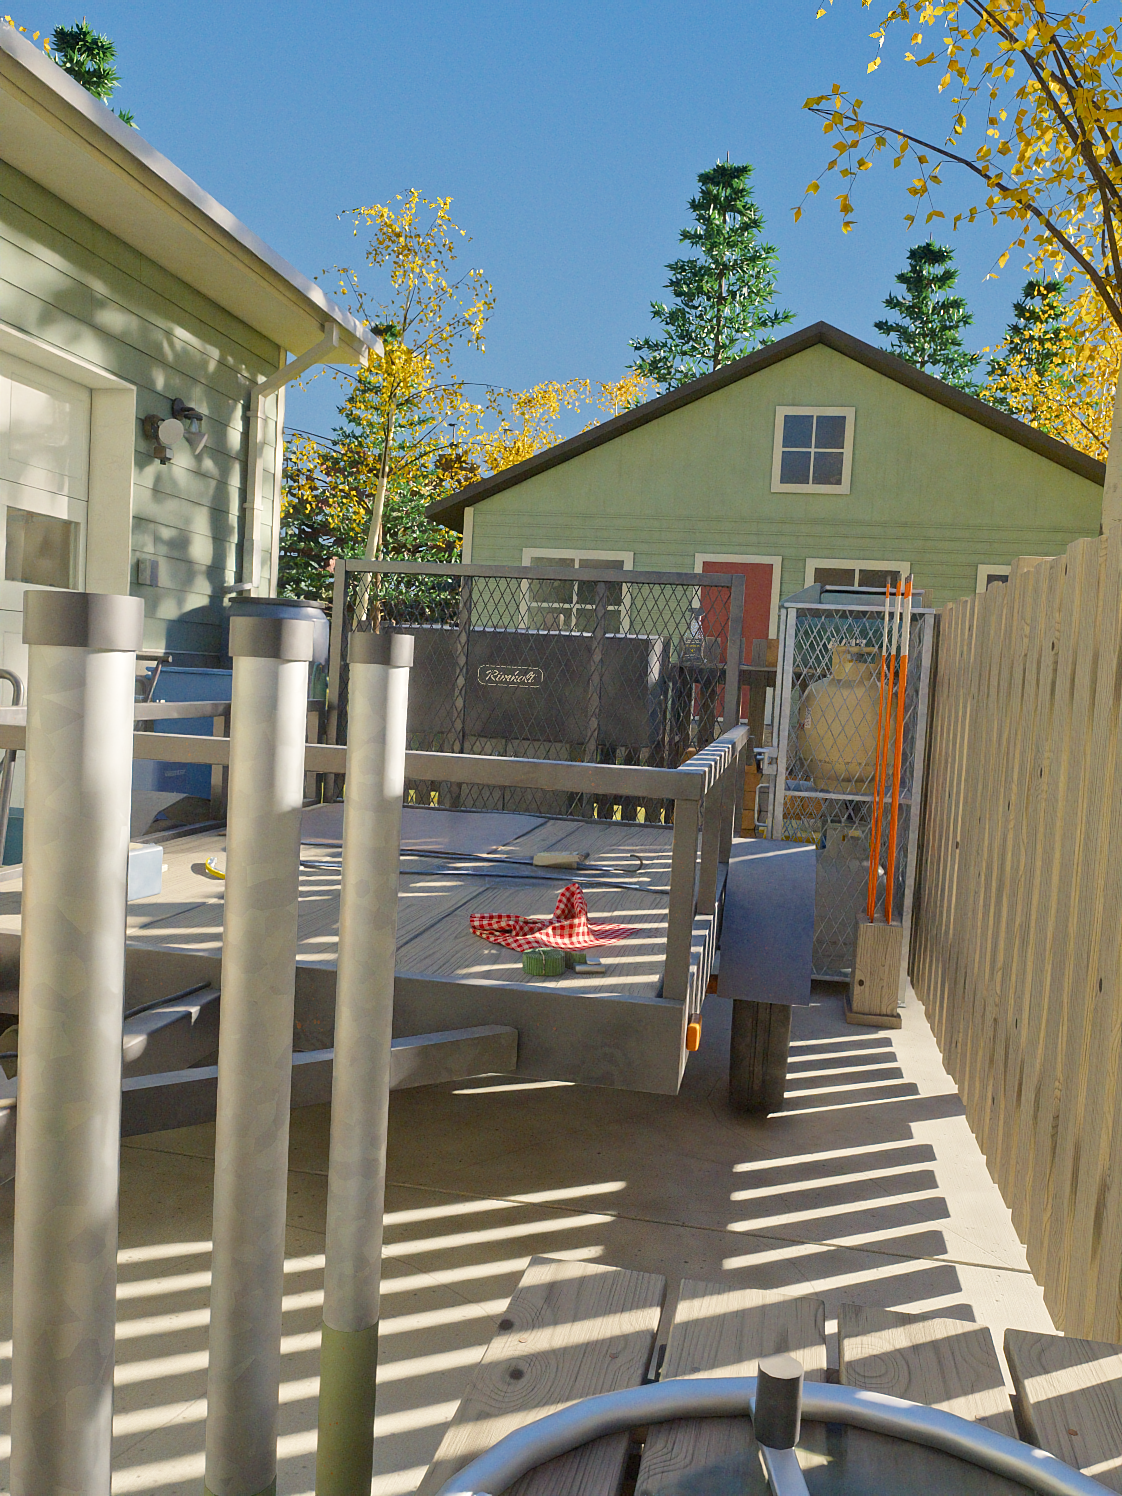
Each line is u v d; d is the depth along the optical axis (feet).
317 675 18.229
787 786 12.107
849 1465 2.889
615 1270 3.790
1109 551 5.354
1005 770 7.509
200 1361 5.026
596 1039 4.923
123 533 17.697
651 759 20.612
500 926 5.993
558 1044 4.955
